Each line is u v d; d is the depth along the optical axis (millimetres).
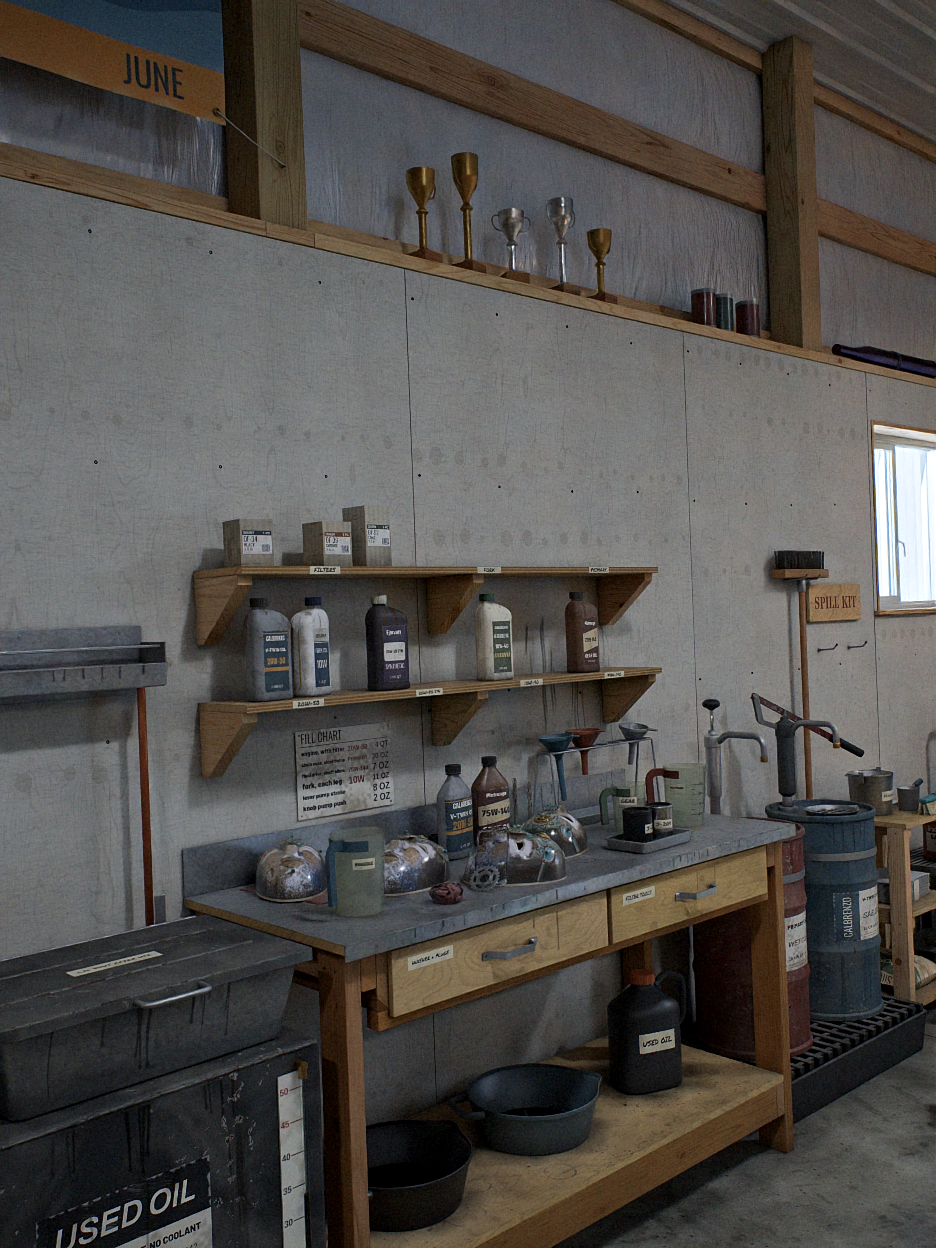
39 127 2647
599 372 3654
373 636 2834
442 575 3035
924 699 5054
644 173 4143
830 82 4890
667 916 2876
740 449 4164
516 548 3387
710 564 4027
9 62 2595
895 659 4890
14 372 2407
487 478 3314
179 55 2677
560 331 3536
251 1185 2066
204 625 2643
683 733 3902
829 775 4518
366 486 3018
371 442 3033
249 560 2599
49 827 2434
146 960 2130
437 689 2890
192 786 2660
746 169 4511
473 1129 2957
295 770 2850
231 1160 2040
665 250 4176
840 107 4998
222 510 2729
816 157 4900
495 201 3621
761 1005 3275
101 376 2535
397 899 2542
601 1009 3590
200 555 2687
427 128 3441
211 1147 2014
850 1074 3615
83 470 2502
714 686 4026
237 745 2600
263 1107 2086
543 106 3742
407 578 3104
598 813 3370
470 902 2490
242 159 2892
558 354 3527
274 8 2886
